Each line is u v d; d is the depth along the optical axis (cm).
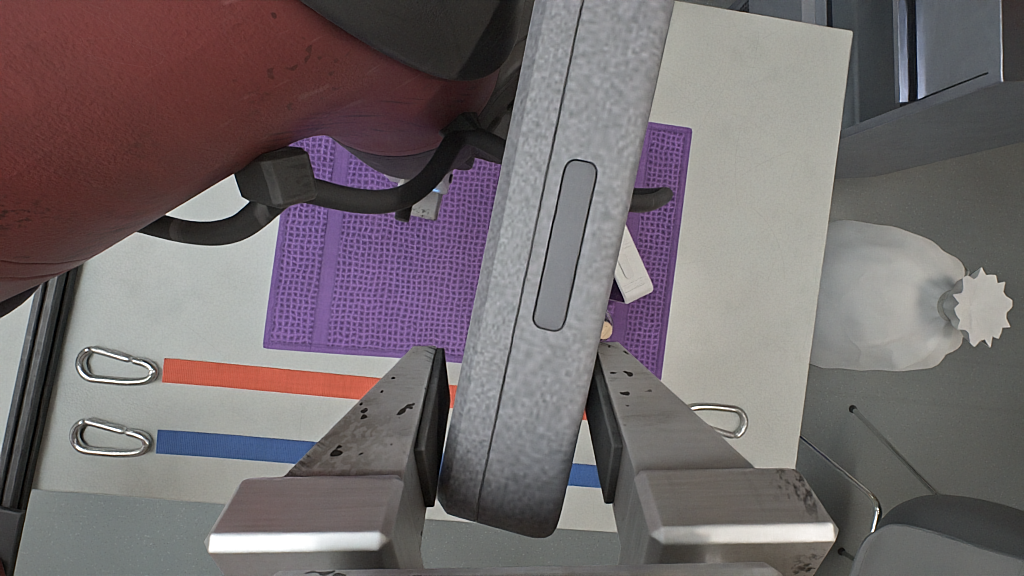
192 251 44.5
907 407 144.2
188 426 45.1
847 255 105.8
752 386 49.4
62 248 8.5
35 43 5.8
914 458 145.1
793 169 48.8
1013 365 146.5
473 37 9.8
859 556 93.2
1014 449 147.7
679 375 48.7
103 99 6.6
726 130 48.1
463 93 13.0
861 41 111.9
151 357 44.6
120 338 44.3
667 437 8.0
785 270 49.2
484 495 8.9
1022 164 144.1
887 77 105.5
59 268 9.2
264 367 45.2
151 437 44.9
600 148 8.3
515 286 8.6
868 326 101.6
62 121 6.5
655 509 6.4
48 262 8.7
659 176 47.5
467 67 10.8
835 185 139.6
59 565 126.7
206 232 11.8
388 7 7.3
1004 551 72.0
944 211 142.7
